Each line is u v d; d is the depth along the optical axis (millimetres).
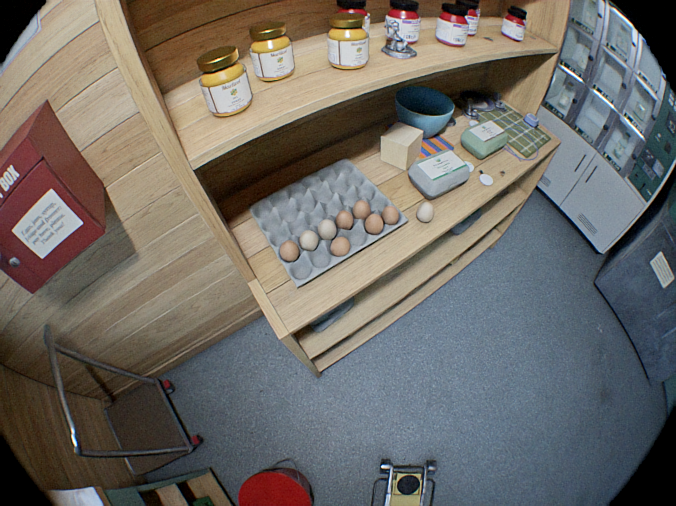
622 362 1104
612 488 569
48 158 293
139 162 558
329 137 860
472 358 1296
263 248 697
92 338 828
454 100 987
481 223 1102
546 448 981
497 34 602
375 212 684
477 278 1509
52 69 266
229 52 321
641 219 1071
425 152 831
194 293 1034
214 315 1231
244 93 370
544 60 720
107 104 413
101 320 806
